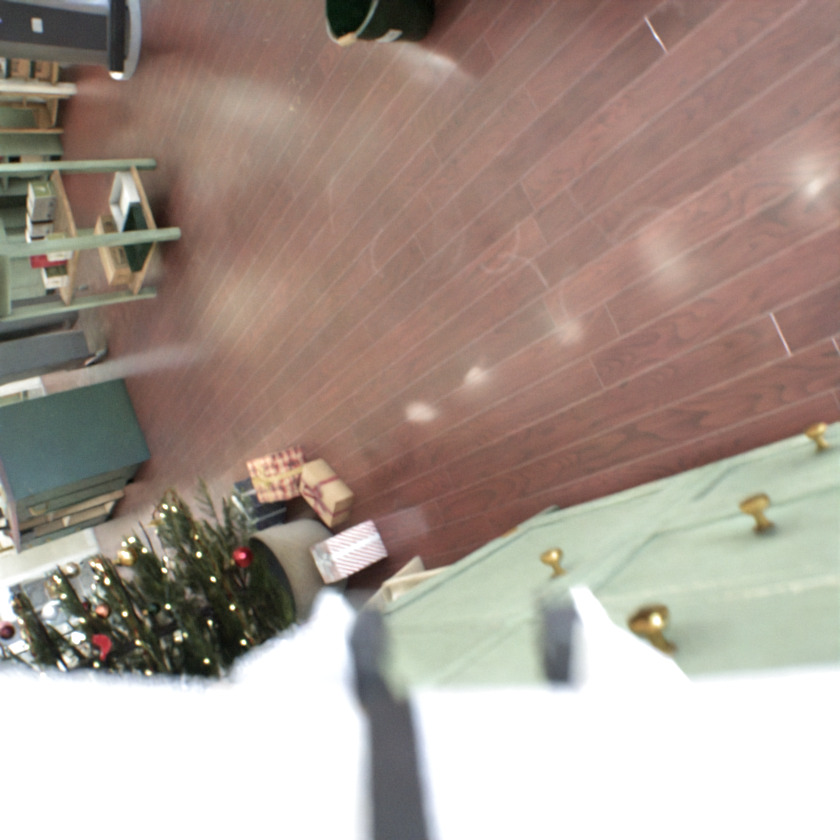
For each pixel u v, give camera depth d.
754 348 0.962
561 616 0.135
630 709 0.092
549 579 0.729
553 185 1.153
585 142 1.074
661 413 1.127
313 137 1.651
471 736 0.088
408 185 1.437
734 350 0.989
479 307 1.387
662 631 0.385
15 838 0.068
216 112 2.013
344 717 0.093
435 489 1.690
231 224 2.135
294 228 1.843
